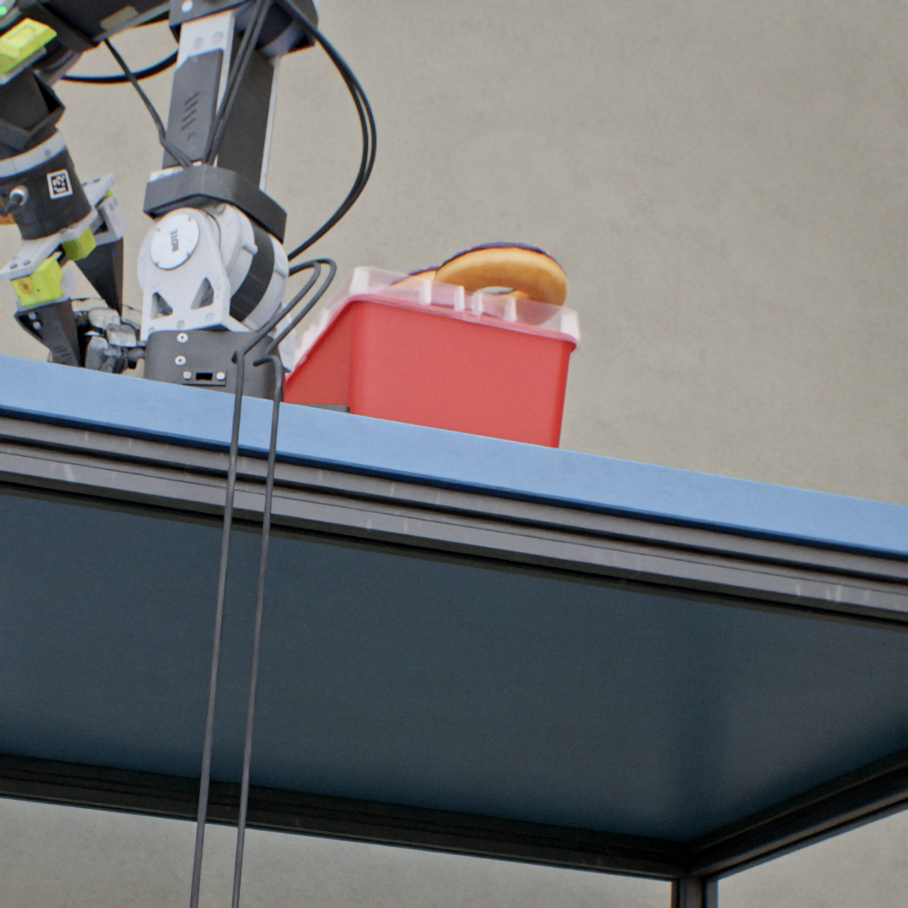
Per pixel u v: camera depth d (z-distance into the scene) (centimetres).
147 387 121.0
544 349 164.1
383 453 123.5
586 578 128.3
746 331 249.0
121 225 159.5
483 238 242.7
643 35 255.5
